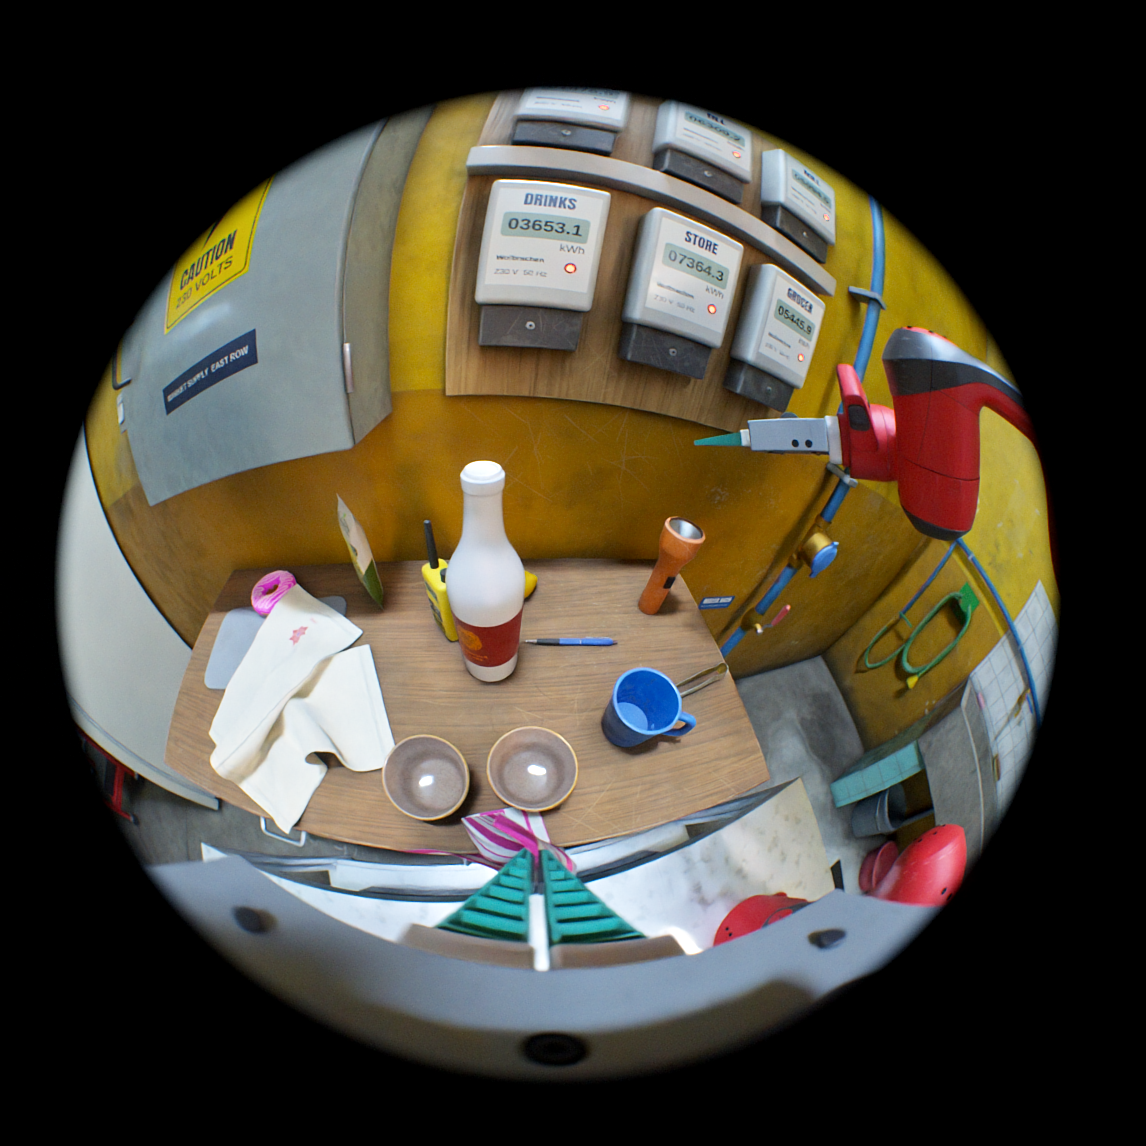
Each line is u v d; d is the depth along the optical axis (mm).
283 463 341
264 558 456
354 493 419
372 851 668
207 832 354
